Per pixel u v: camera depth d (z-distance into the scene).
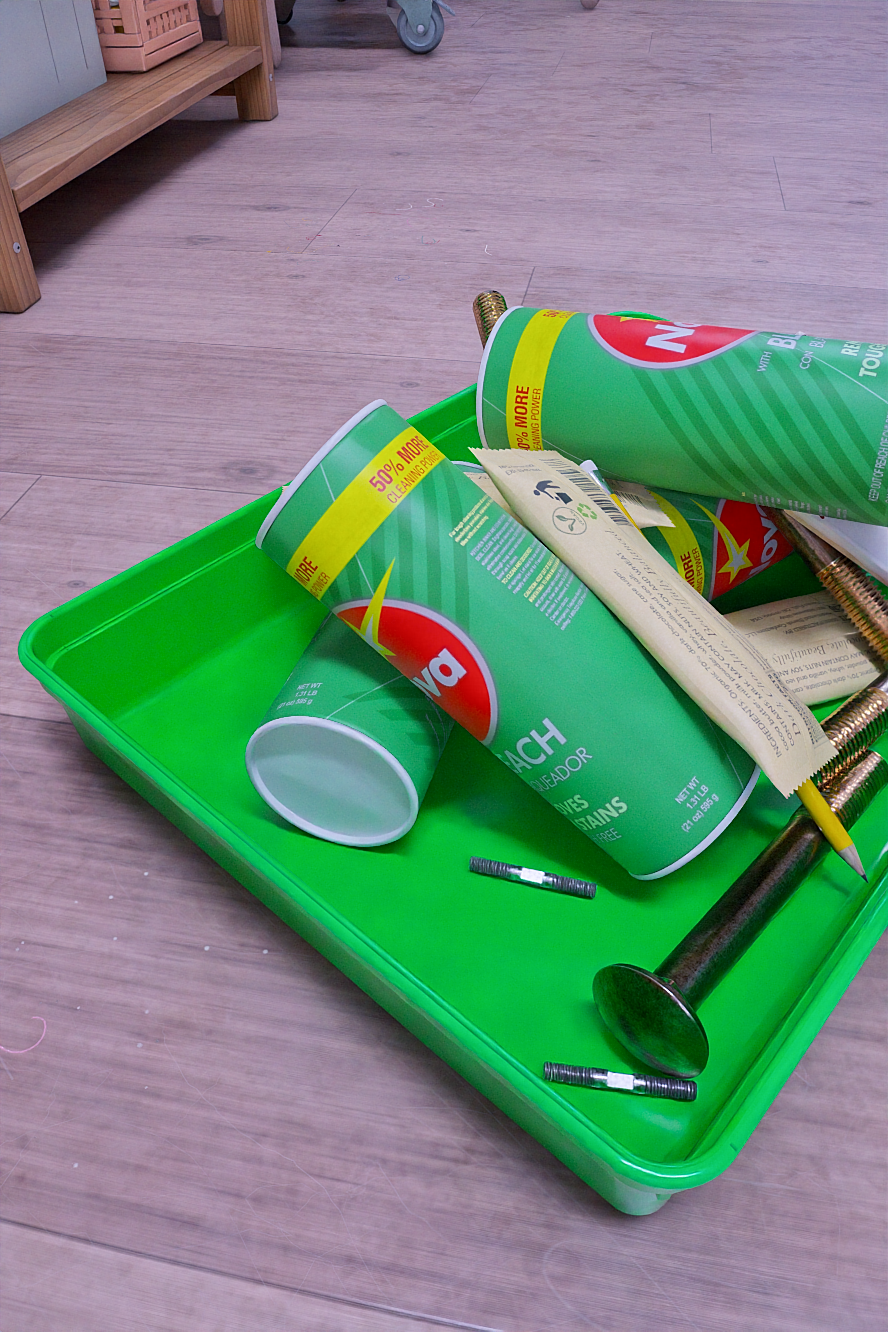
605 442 0.383
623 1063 0.306
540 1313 0.257
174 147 1.125
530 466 0.353
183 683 0.439
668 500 0.426
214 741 0.413
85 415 0.636
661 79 1.359
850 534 0.409
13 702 0.436
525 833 0.374
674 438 0.368
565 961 0.333
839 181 0.994
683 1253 0.267
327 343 0.711
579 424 0.383
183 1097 0.302
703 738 0.317
